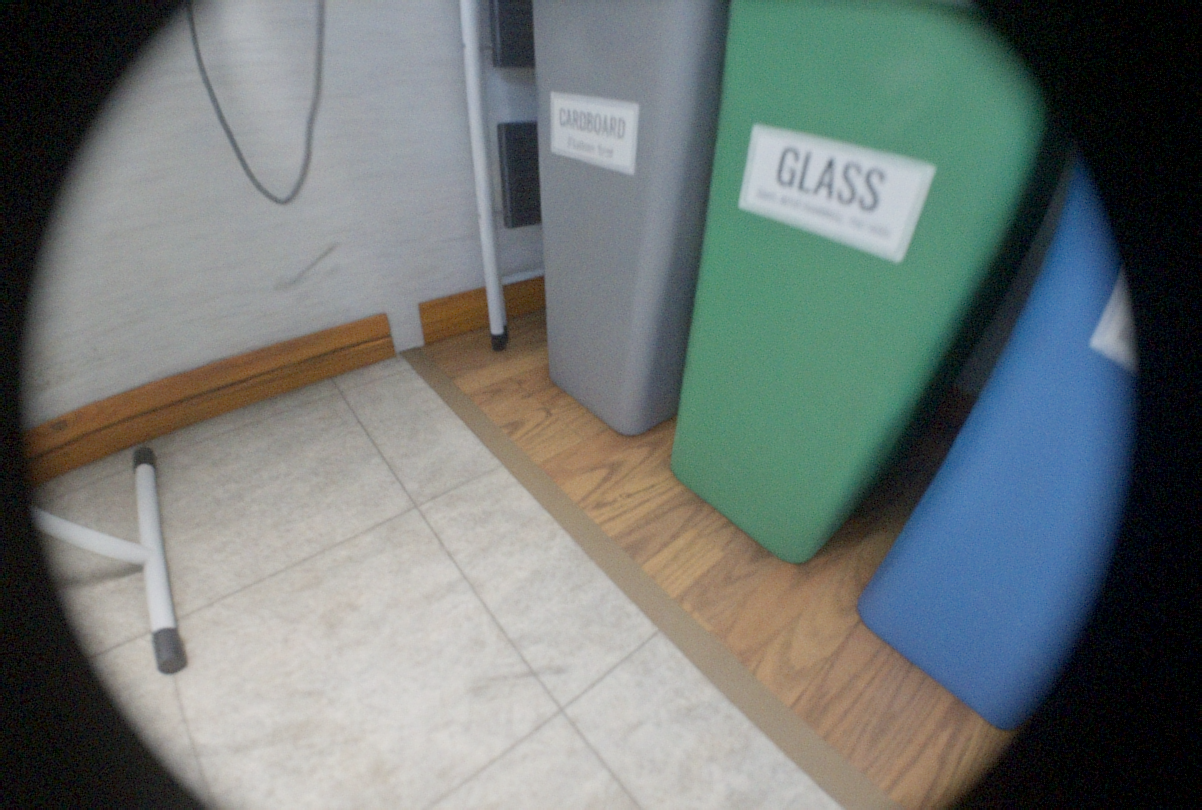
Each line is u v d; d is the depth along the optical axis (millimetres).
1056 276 271
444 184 801
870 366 397
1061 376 283
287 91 589
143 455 613
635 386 679
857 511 640
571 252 663
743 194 428
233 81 542
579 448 717
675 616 507
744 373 508
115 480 604
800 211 393
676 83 441
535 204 835
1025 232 427
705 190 534
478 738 404
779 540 559
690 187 515
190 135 542
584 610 512
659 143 480
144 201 543
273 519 580
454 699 430
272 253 683
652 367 663
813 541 534
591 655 473
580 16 486
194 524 562
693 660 469
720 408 555
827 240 385
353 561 542
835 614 515
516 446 710
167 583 480
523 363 897
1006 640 370
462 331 965
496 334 901
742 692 443
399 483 644
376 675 441
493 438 721
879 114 316
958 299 336
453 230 854
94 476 605
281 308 730
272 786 350
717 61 441
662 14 413
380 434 720
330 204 702
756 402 510
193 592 489
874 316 378
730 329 500
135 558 476
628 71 470
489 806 360
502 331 908
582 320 704
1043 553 326
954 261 319
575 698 438
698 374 561
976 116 268
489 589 526
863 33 299
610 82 494
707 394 562
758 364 489
